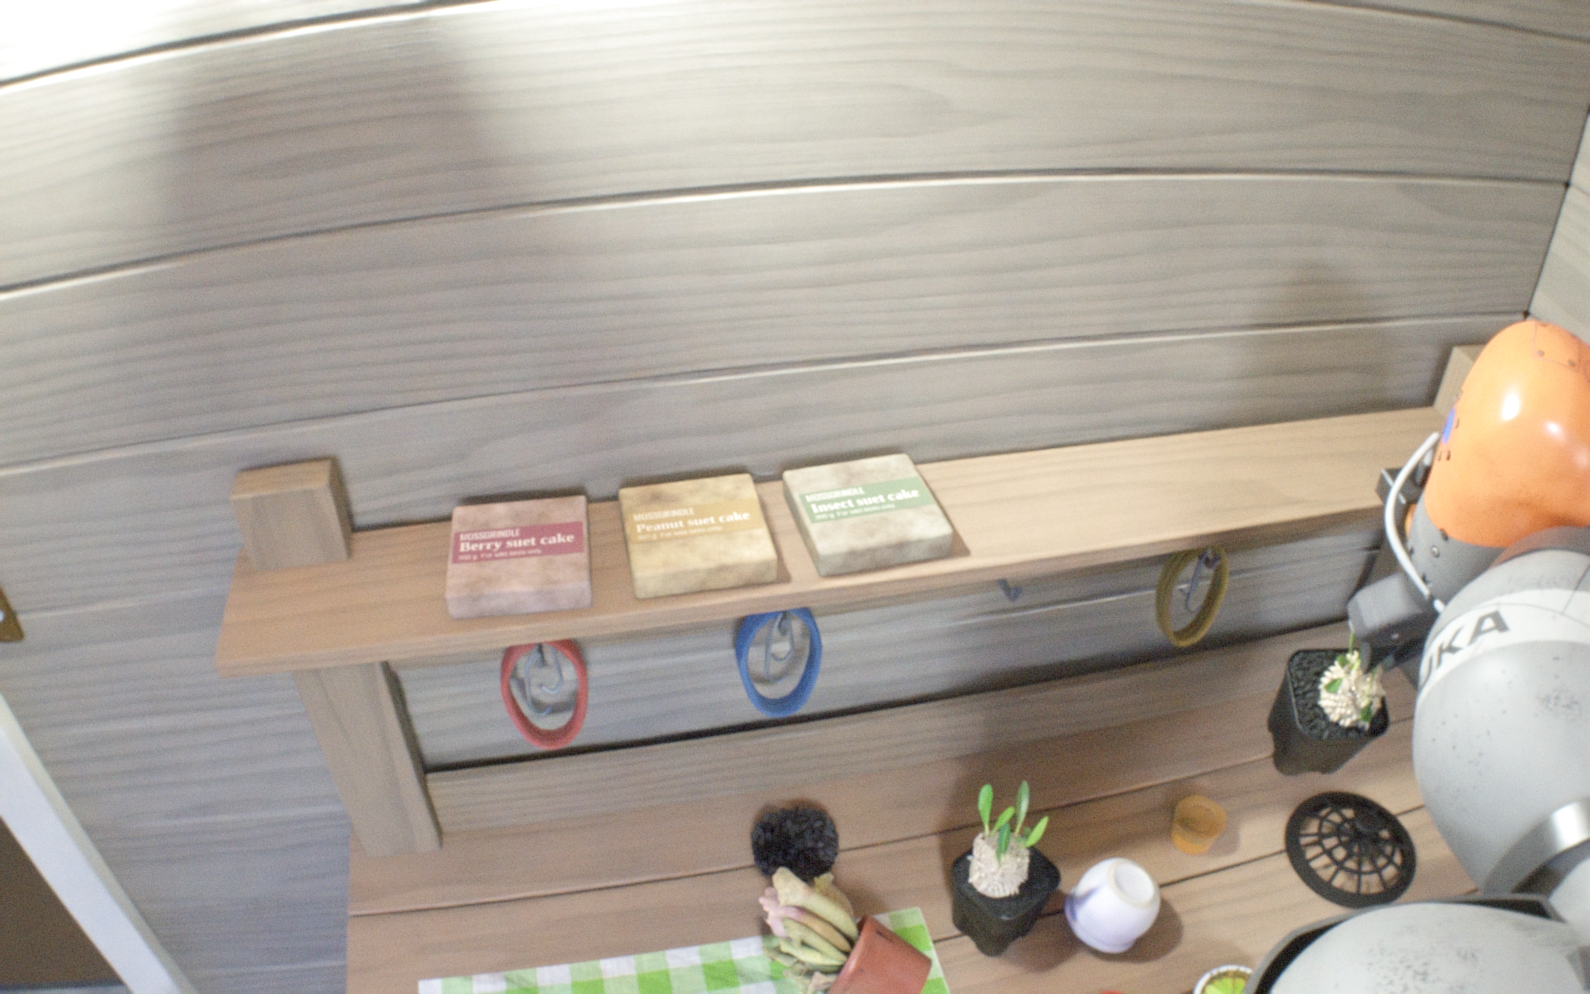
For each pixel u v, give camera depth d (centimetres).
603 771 119.8
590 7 77.7
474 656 106.0
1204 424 115.8
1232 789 127.6
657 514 94.8
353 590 90.7
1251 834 122.2
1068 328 104.6
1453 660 47.8
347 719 104.8
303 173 79.9
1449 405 114.7
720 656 120.7
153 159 75.8
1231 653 133.1
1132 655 136.1
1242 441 110.4
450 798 117.5
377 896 114.0
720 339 97.5
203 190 78.4
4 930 190.3
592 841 121.5
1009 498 102.1
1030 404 109.1
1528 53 95.3
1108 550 97.3
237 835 122.0
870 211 93.1
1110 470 105.9
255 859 125.2
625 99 82.7
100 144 73.8
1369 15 90.0
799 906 104.3
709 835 122.8
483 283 89.3
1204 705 137.7
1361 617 75.6
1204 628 118.1
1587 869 38.1
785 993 107.2
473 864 118.2
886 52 84.8
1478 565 62.7
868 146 89.5
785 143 87.8
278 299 85.5
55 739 107.2
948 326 101.7
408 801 113.6
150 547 96.2
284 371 89.5
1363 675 86.6
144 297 82.1
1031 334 104.1
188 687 107.1
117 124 73.3
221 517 96.3
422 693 114.9
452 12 75.5
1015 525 99.1
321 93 76.6
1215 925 112.7
